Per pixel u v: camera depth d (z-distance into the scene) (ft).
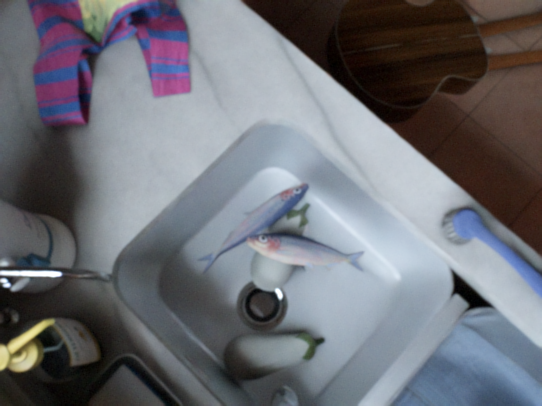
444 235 2.242
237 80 2.411
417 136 5.512
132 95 2.386
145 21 2.474
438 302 2.340
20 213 1.808
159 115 2.364
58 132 2.338
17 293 2.161
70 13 2.469
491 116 5.578
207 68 2.424
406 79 4.869
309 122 2.364
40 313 2.142
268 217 2.784
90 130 2.342
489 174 5.417
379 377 2.211
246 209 2.968
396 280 2.879
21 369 1.561
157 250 2.642
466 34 5.207
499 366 2.704
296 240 2.628
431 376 2.679
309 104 2.385
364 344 2.788
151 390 1.979
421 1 5.916
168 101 2.381
